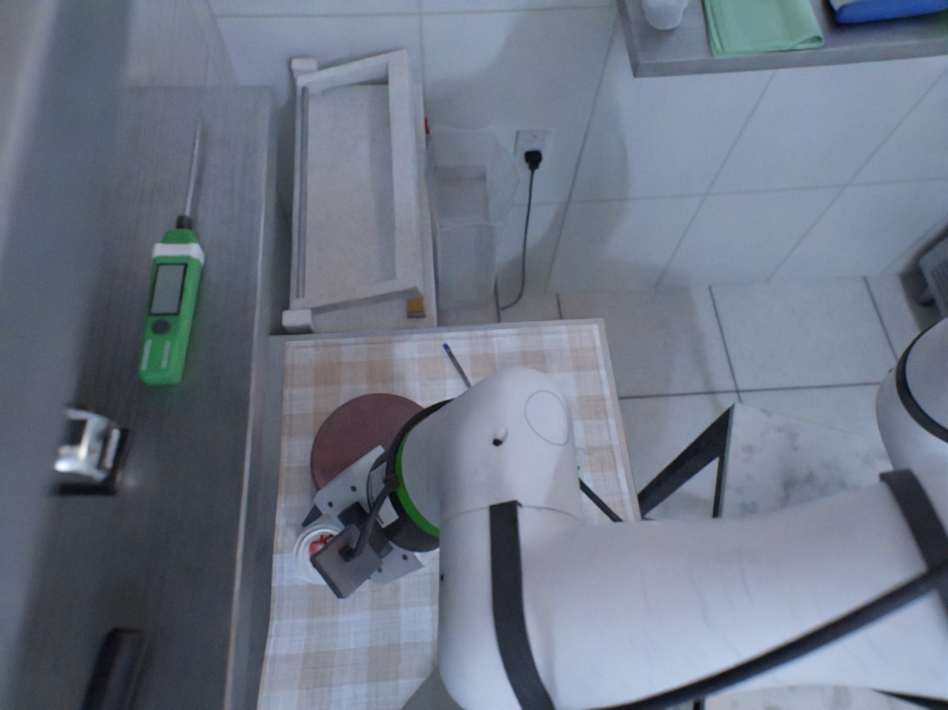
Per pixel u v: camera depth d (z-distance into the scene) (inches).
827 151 60.37
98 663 13.46
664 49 39.30
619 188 62.32
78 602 14.66
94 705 13.13
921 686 13.57
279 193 59.28
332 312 40.49
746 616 14.42
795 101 54.61
